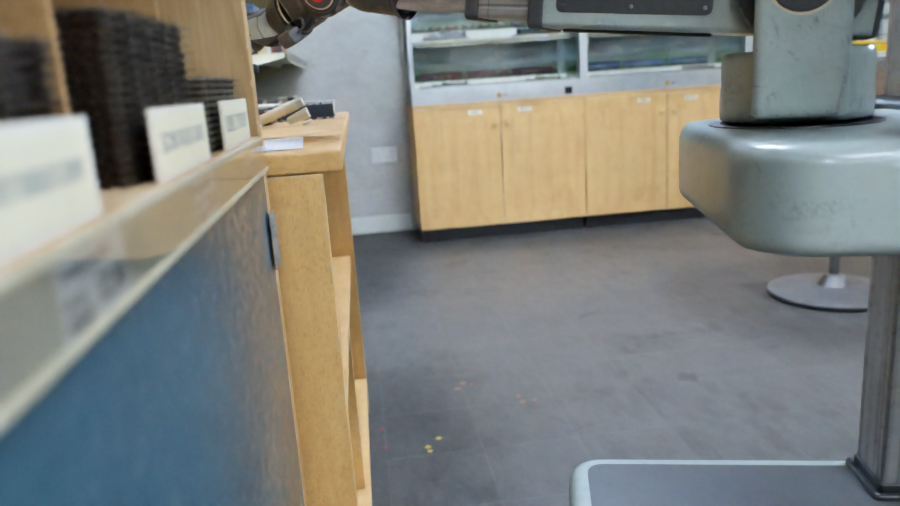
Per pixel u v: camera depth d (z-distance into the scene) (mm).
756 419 1735
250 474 463
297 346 737
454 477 1571
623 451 1631
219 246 433
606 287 2866
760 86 663
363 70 4010
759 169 569
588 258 3327
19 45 234
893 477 955
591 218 3962
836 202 543
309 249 716
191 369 342
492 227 3904
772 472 1037
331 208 1772
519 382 2034
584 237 3752
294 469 679
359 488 1365
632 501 990
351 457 772
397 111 4083
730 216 610
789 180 553
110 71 322
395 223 4210
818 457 1553
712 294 2692
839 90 640
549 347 2279
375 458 1673
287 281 721
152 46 390
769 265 3019
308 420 756
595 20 745
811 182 545
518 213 3863
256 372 521
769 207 568
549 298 2775
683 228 3806
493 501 1472
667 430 1711
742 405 1810
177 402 314
